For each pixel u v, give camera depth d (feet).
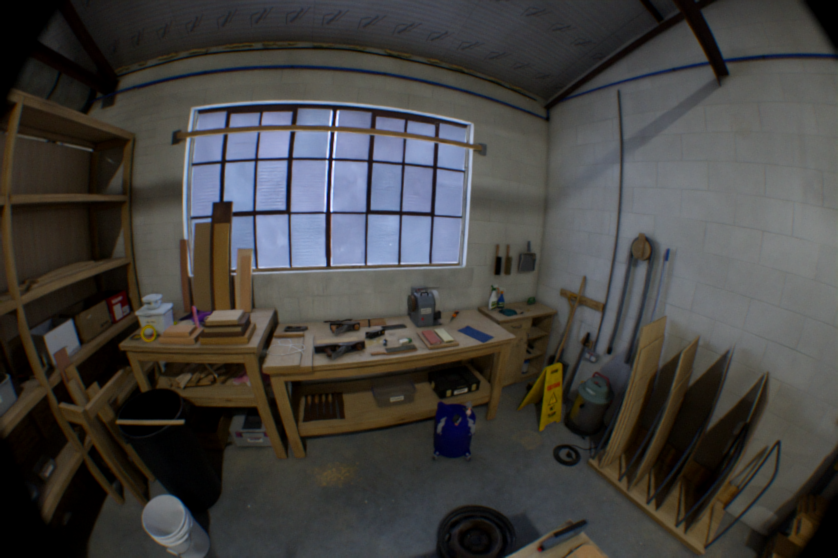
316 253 6.929
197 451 3.163
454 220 8.300
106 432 2.069
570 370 8.178
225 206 5.440
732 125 2.799
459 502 4.473
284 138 5.845
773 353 2.292
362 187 7.007
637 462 4.592
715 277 3.825
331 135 6.204
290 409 4.868
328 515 3.794
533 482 4.890
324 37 4.995
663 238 5.124
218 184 5.399
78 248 2.820
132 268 4.238
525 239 9.173
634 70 4.785
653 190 5.234
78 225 2.753
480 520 3.594
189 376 4.294
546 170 8.906
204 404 4.132
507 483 4.945
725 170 3.277
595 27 4.456
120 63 2.398
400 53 5.970
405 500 4.477
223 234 5.384
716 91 2.868
